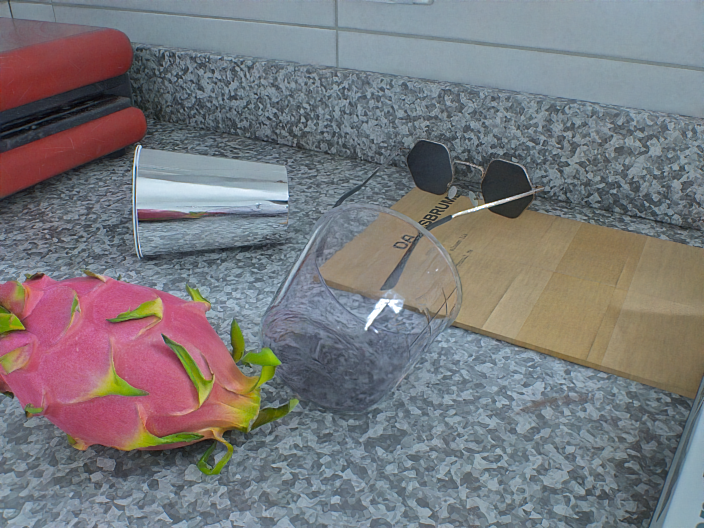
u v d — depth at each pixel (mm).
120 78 590
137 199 404
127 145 609
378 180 566
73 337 246
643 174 481
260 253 455
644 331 365
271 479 281
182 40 685
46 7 770
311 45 608
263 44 635
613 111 473
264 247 463
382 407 319
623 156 483
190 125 698
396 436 302
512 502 269
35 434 304
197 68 657
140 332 253
